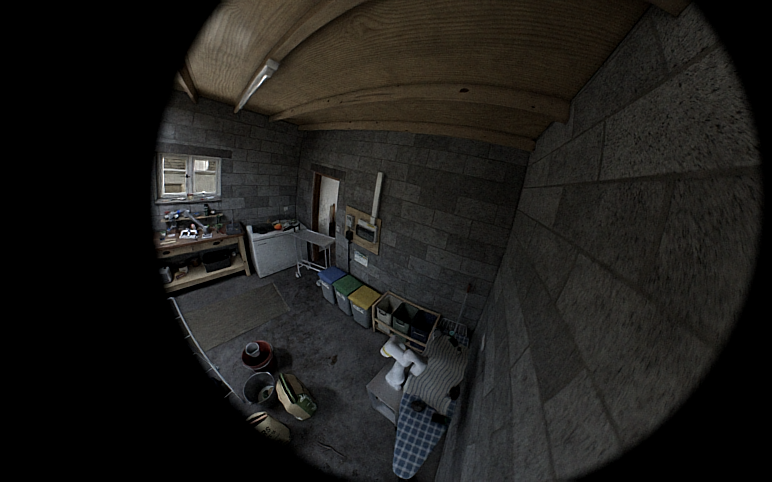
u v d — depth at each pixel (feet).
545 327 1.247
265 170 5.508
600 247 0.947
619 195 0.857
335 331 4.256
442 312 5.422
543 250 2.035
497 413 1.010
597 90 1.185
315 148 7.015
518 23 0.988
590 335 0.678
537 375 0.930
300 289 5.301
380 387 1.965
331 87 2.711
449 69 1.991
